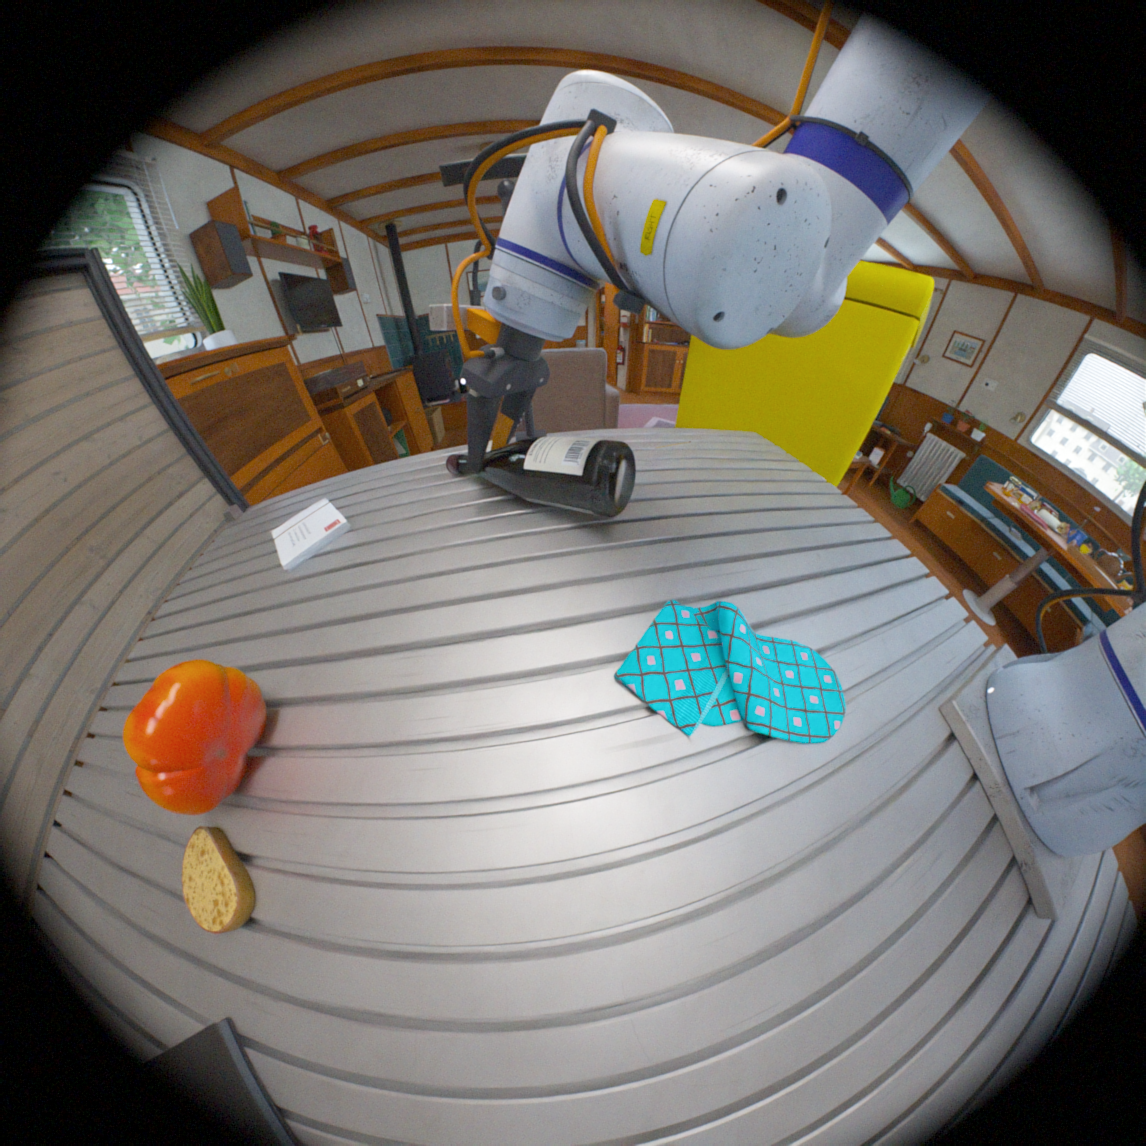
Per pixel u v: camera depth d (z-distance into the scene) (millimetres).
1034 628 830
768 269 76
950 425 1317
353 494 399
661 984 77
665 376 3502
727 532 310
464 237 1910
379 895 100
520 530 306
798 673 189
